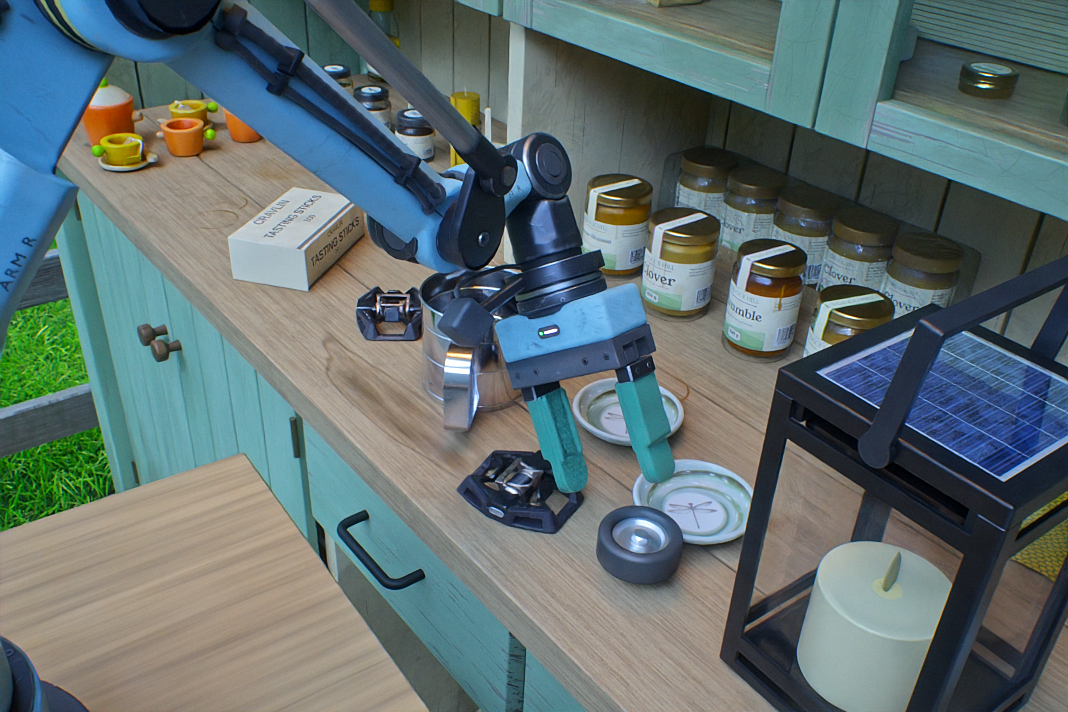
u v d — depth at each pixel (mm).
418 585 914
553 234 659
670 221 1009
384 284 1081
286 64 441
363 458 833
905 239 984
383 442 841
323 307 1033
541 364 681
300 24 1675
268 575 655
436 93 489
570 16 893
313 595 642
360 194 529
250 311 1019
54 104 402
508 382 877
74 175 1346
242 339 990
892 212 1054
